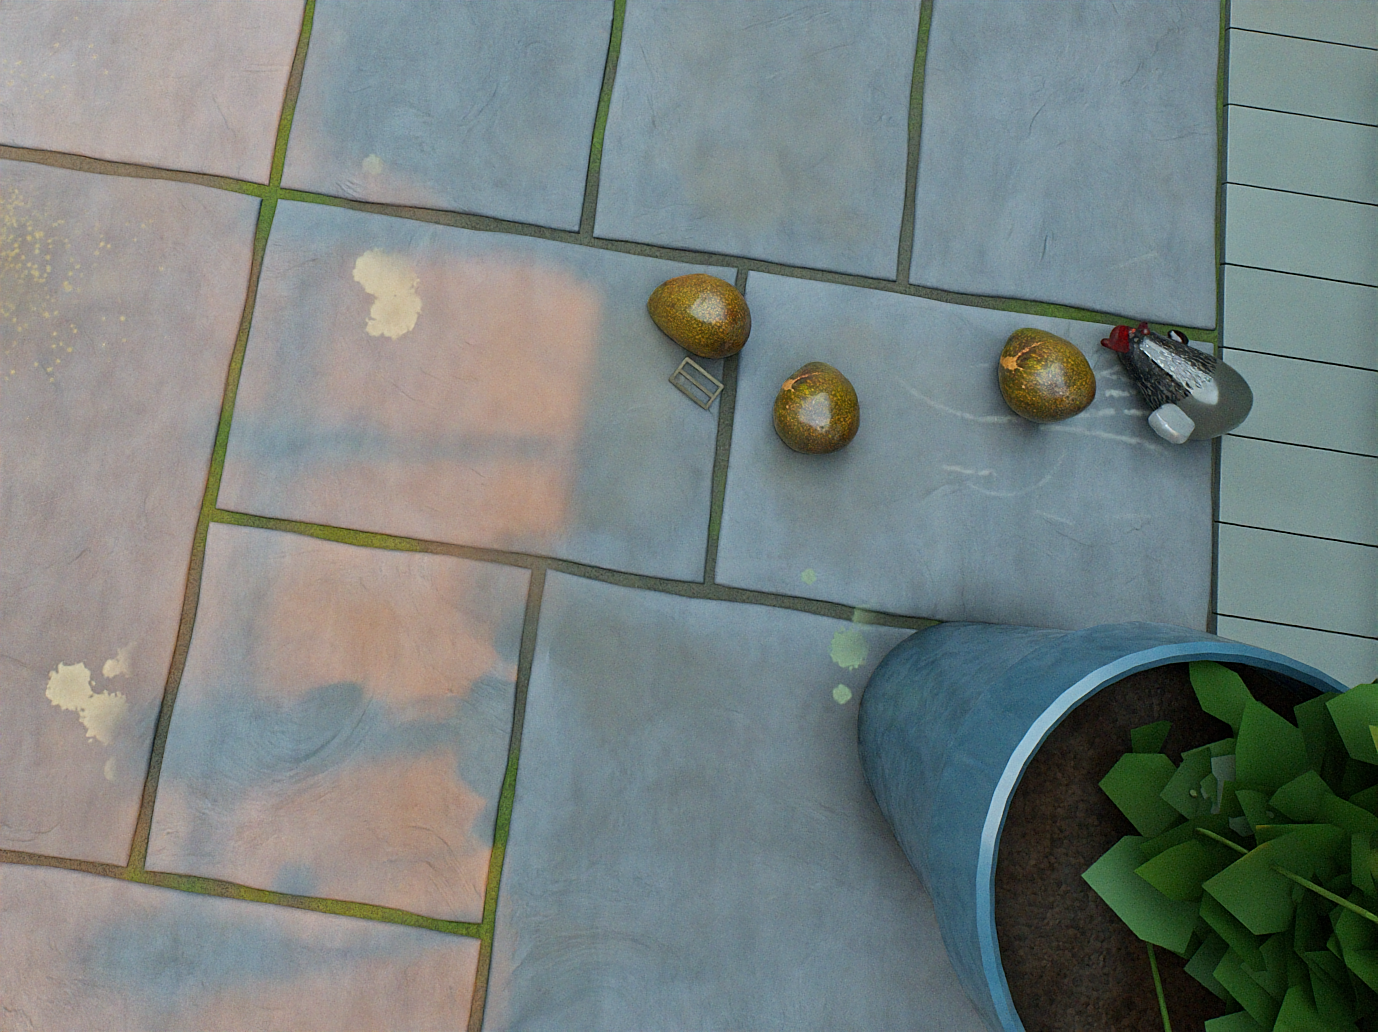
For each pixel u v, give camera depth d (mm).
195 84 815
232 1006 697
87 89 813
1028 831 508
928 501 768
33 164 802
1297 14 846
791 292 795
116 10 825
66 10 824
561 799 725
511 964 705
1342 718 408
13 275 785
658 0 837
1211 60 838
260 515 758
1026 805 510
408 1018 698
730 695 741
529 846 719
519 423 772
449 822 721
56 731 726
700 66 827
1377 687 402
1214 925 394
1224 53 846
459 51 825
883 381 784
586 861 719
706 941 711
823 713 740
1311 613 759
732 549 759
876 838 725
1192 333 800
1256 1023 413
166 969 700
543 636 745
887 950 712
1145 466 776
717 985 706
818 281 800
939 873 508
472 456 767
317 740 729
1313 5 848
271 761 726
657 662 744
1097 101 829
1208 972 436
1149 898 446
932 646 687
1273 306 801
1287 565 765
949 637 686
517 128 814
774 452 773
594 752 732
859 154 817
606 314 789
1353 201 819
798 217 806
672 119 818
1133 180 817
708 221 804
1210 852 440
